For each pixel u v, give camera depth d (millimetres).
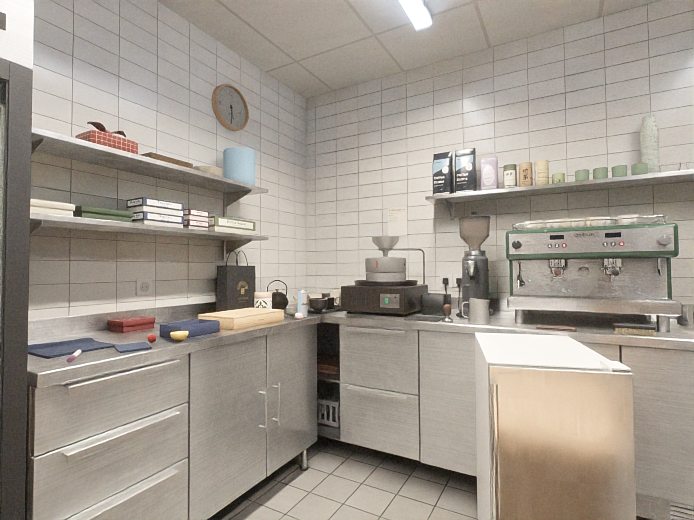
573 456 1090
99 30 1773
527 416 1123
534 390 1119
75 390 1091
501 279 2419
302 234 3135
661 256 1617
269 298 2208
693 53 1984
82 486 1132
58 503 1078
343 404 2187
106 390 1197
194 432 1478
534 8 2114
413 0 1942
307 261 3164
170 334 1452
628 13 2125
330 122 3083
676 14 2022
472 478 2084
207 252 2289
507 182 2267
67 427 1101
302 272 3124
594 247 1729
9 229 976
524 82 2379
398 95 2796
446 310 1937
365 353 2125
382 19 2199
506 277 2405
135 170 1833
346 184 2996
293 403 2022
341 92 3038
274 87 2862
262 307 2184
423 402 1955
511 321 1952
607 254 1706
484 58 2501
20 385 989
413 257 2711
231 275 2201
